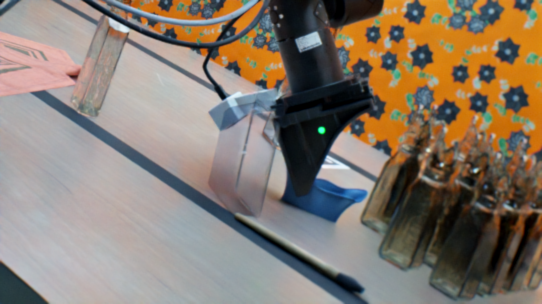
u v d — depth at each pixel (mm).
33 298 684
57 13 1679
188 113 1334
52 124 1065
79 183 920
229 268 852
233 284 821
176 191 1000
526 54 1424
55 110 1120
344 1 1088
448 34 1501
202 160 1141
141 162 1049
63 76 1254
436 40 1512
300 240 993
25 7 1629
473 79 1469
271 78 1691
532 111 1410
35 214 812
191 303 755
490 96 1450
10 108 1066
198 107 1390
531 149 1405
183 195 995
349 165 1383
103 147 1052
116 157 1035
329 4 1101
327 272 915
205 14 1795
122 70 1440
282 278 875
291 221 1042
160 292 754
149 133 1170
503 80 1441
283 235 989
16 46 1340
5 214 789
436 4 1519
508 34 1444
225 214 985
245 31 888
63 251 762
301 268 916
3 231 757
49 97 1162
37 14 1609
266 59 1702
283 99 1061
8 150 936
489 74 1455
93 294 710
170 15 1846
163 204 948
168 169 1061
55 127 1059
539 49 1413
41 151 967
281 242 947
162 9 1860
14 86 1148
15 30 1438
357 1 1095
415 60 1530
